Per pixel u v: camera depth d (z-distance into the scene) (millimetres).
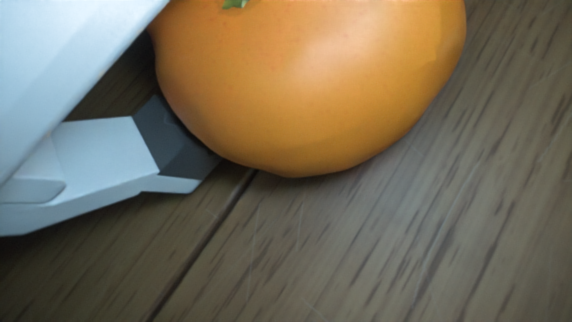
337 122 59
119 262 93
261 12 60
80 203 64
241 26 61
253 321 81
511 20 100
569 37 94
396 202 86
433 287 77
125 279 90
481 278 76
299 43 56
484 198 82
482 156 86
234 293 84
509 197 81
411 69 59
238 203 93
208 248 90
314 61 56
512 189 82
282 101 57
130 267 91
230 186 95
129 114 112
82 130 74
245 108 59
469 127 90
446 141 89
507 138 87
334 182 90
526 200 80
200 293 86
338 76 56
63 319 89
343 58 56
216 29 62
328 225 86
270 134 60
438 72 63
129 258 93
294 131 59
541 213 79
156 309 87
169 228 94
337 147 63
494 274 76
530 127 87
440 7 59
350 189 89
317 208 89
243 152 65
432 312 75
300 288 82
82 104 117
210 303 84
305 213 89
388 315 76
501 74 94
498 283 75
